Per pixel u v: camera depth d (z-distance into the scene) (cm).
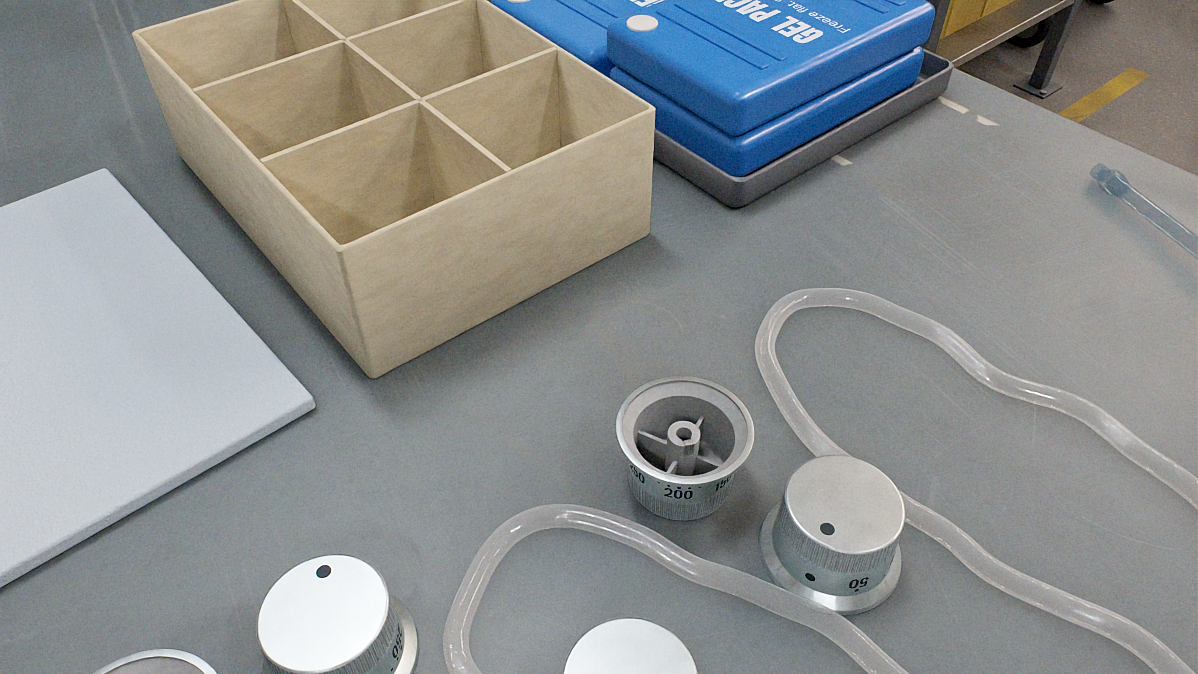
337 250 35.6
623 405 35.5
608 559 34.4
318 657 28.4
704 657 31.7
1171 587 33.6
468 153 41.3
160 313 42.7
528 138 48.8
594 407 39.6
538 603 33.1
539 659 31.7
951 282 45.2
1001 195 50.2
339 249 35.5
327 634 28.9
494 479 37.0
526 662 31.6
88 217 47.7
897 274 45.7
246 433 37.7
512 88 46.2
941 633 32.3
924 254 46.7
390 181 44.5
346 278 36.5
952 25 190.0
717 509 35.9
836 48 49.9
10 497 35.5
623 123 41.8
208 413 38.4
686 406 36.8
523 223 41.2
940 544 34.8
